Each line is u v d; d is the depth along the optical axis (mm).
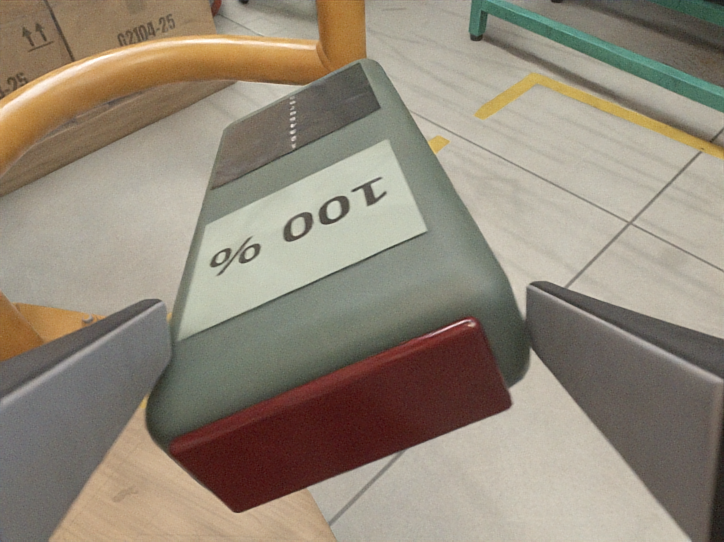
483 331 90
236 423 95
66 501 67
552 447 868
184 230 1237
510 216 1218
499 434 887
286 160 167
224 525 334
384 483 844
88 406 74
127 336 88
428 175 124
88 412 74
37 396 62
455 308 92
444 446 878
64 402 68
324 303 102
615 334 75
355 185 133
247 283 119
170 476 355
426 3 1955
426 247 101
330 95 198
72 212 1296
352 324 95
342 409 95
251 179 168
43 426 63
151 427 102
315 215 130
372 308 96
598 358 80
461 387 95
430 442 883
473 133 1428
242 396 98
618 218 1198
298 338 98
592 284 1081
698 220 1183
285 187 152
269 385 97
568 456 858
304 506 343
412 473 852
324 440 99
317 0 872
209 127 1502
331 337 96
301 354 97
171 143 1461
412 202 115
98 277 1154
